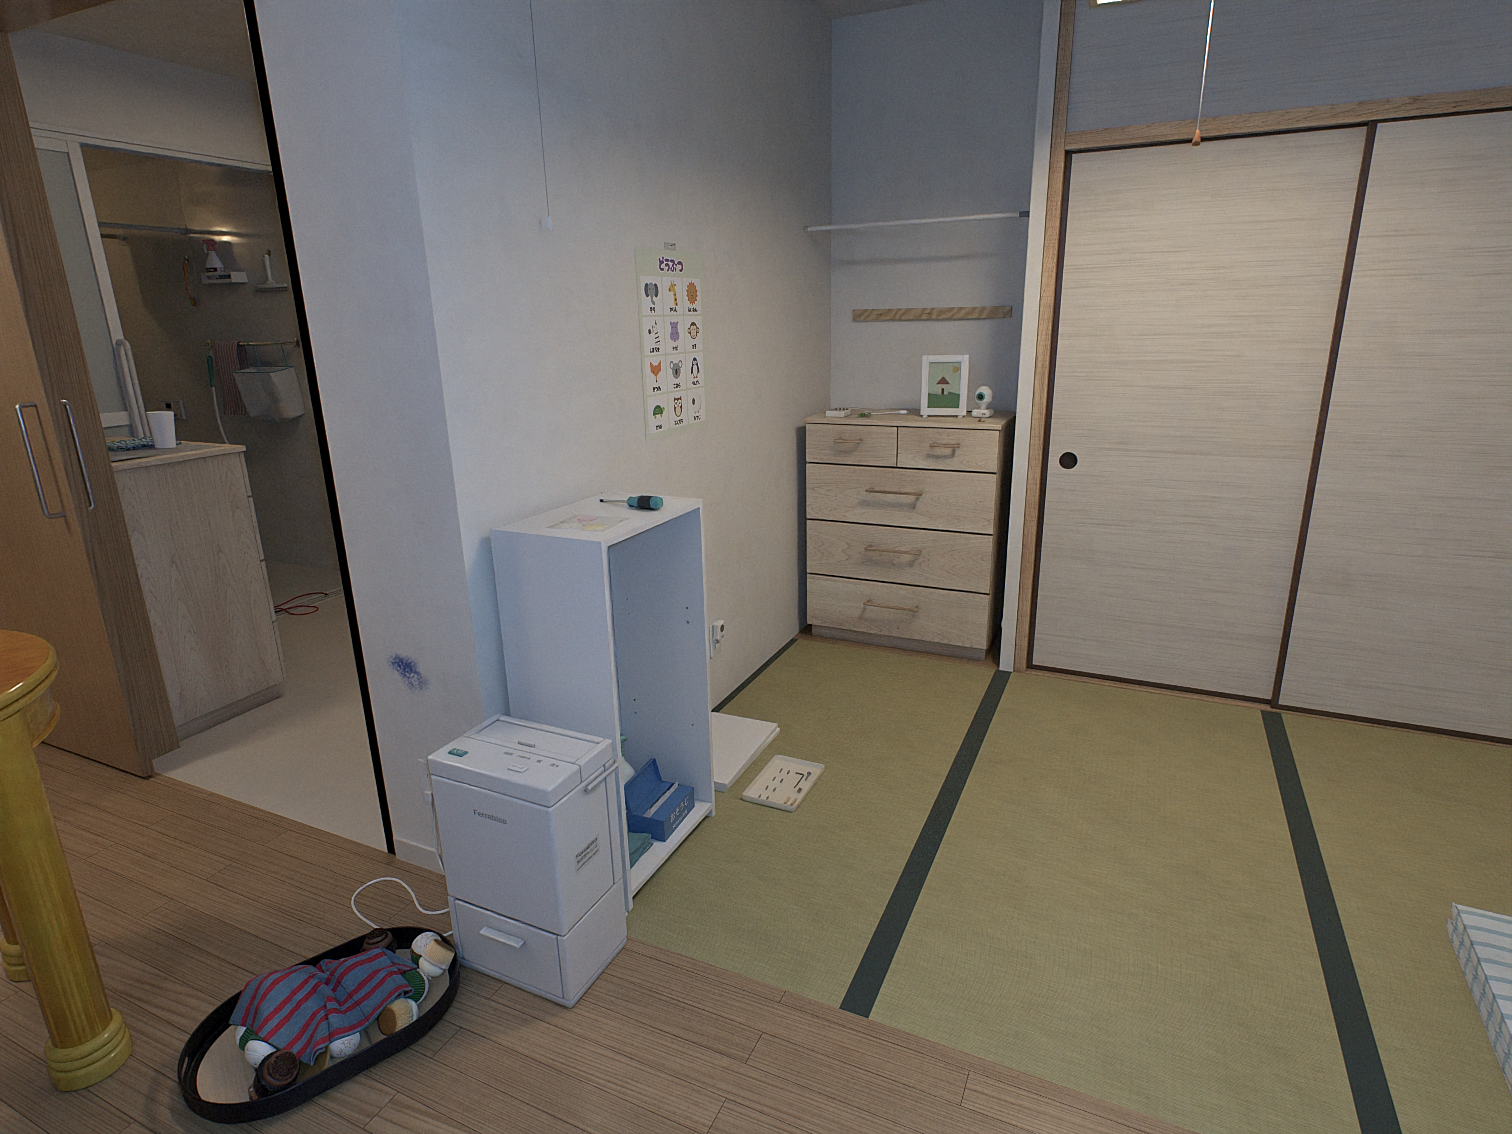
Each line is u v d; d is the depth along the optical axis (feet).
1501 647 8.082
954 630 10.457
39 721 4.692
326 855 6.961
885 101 10.484
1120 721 8.924
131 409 10.589
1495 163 7.196
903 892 6.366
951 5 9.892
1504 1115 4.525
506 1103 4.720
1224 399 8.610
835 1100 4.695
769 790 7.754
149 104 10.396
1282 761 8.074
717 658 9.389
